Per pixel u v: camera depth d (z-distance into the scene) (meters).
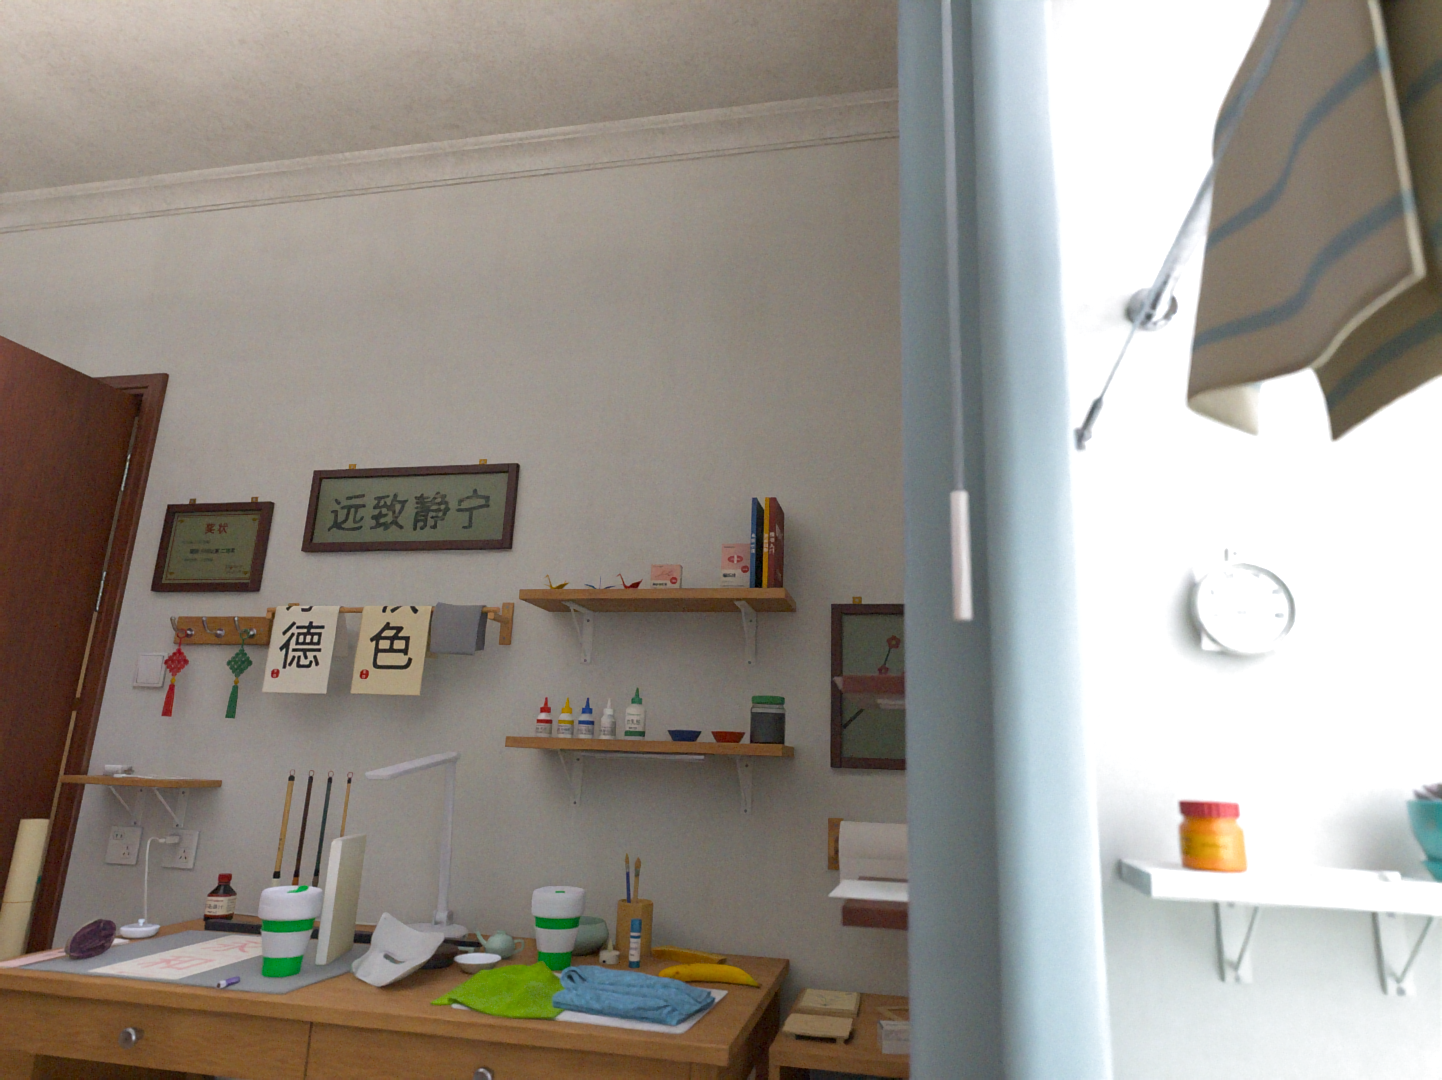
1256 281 0.644
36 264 2.724
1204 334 0.669
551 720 1.905
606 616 2.064
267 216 2.582
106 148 2.503
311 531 2.264
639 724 1.850
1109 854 0.930
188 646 2.273
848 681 1.078
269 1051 1.363
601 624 2.061
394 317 2.400
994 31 0.963
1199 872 0.817
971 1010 0.772
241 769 2.156
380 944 1.562
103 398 2.392
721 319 2.196
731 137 2.298
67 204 2.712
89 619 2.336
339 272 2.477
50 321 2.653
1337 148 0.528
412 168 2.479
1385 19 0.600
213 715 2.208
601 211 2.349
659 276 2.263
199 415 2.451
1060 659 0.784
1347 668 0.928
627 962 1.698
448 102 2.279
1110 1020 0.893
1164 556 0.993
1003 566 0.808
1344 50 0.525
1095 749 0.958
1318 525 0.968
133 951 1.634
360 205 2.521
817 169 2.247
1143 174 1.110
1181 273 0.968
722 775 1.919
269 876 2.072
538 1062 1.279
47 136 2.462
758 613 1.992
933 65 1.018
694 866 1.883
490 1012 1.325
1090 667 0.979
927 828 0.827
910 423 0.929
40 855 1.828
